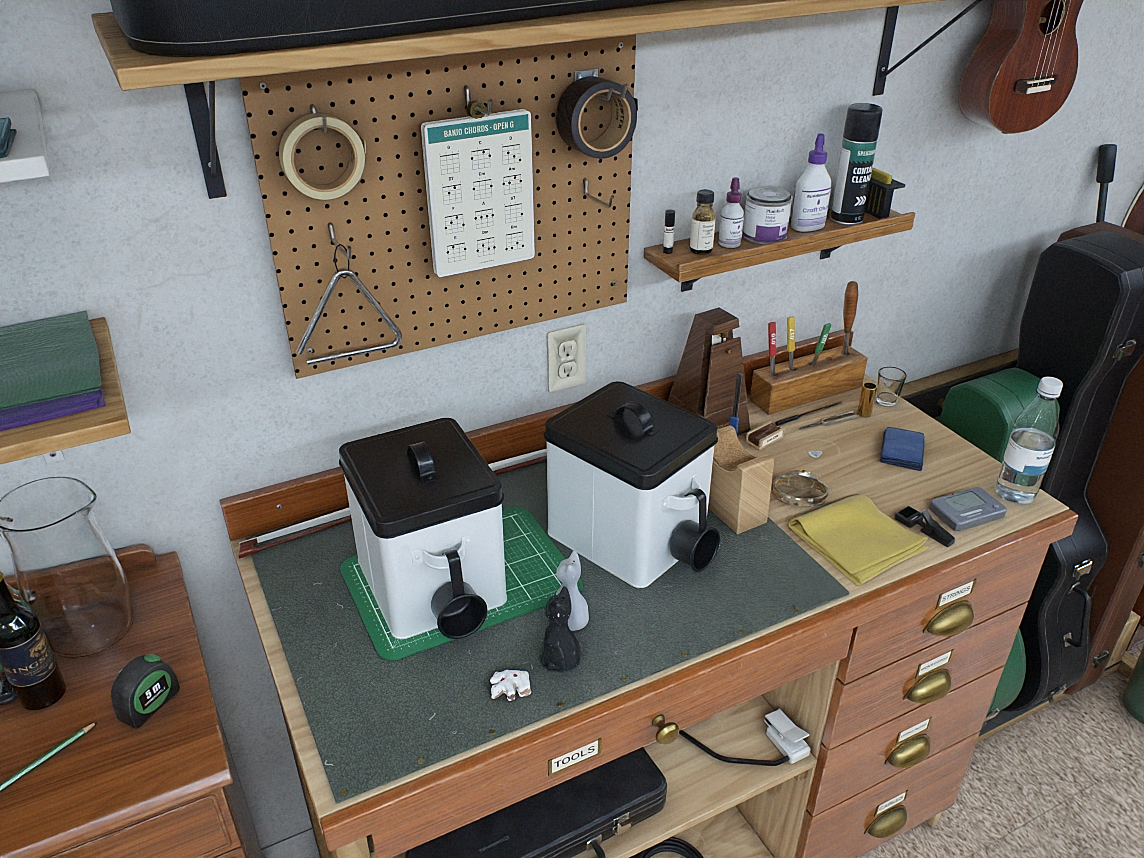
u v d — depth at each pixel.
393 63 1.178
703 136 1.472
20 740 1.111
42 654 1.119
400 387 1.448
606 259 1.476
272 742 1.699
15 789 1.056
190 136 1.134
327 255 1.264
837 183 1.584
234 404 1.335
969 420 1.775
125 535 1.359
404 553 1.173
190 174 1.155
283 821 1.818
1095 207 2.024
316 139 1.181
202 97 1.115
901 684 1.532
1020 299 2.066
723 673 1.232
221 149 1.157
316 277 1.272
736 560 1.380
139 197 1.142
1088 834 1.959
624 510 1.277
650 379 1.679
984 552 1.402
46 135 1.065
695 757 1.563
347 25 0.886
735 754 1.568
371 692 1.177
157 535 1.383
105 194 1.123
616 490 1.271
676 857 1.790
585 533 1.361
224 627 1.522
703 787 1.516
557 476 1.349
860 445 1.634
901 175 1.711
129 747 1.102
